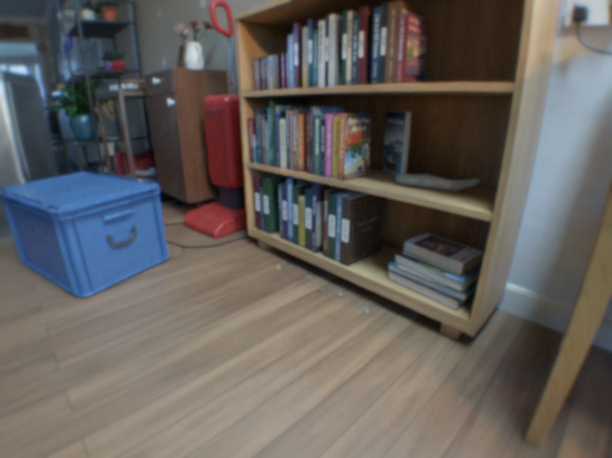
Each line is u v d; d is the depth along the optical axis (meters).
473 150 0.951
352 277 1.086
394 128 1.018
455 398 0.698
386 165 1.100
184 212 1.972
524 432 0.606
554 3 0.658
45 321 0.949
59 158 4.400
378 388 0.733
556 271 0.878
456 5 0.871
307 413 0.673
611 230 0.416
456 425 0.634
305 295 1.108
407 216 1.175
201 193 1.840
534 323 0.936
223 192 1.756
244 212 1.690
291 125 1.134
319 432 0.630
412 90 0.777
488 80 0.870
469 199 0.829
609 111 0.702
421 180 0.925
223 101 1.500
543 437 0.556
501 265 0.840
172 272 1.260
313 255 1.202
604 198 0.755
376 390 0.728
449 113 0.974
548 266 0.891
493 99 0.874
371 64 0.922
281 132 1.177
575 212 0.811
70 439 0.593
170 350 0.851
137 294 1.108
